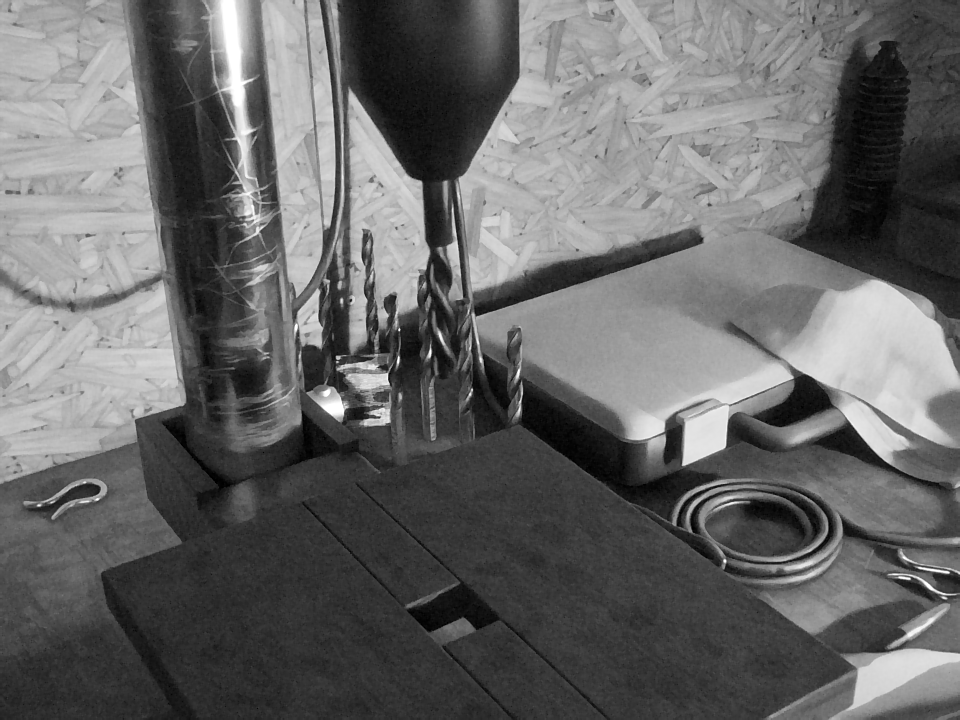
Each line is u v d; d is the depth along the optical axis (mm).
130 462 905
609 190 1091
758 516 829
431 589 413
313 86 900
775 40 1131
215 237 461
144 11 427
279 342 493
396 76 302
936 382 909
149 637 395
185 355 490
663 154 1110
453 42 298
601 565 422
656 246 1149
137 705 686
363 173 951
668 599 406
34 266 840
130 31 438
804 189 1229
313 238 949
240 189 456
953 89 1294
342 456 515
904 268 1176
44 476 891
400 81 302
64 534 828
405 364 1029
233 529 445
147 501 860
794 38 1143
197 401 498
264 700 369
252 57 443
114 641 733
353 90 315
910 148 1293
